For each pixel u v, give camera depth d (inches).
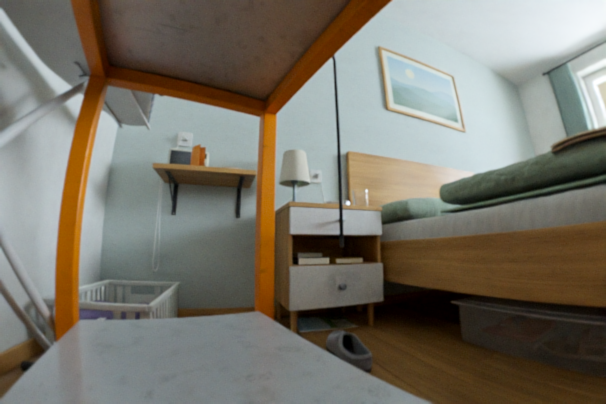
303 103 61.76
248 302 50.18
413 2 71.64
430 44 85.02
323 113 63.17
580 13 55.86
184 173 42.38
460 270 29.71
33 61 19.15
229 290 49.37
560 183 24.42
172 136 50.28
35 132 22.11
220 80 22.51
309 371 8.69
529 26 70.33
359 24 14.70
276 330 13.60
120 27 14.66
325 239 57.01
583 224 16.33
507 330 28.62
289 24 16.31
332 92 65.23
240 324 14.53
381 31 76.71
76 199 16.14
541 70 92.31
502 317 39.77
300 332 40.88
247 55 19.39
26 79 18.77
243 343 11.44
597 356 16.74
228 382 7.66
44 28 14.84
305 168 50.90
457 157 77.96
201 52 18.60
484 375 21.56
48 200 26.00
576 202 18.38
